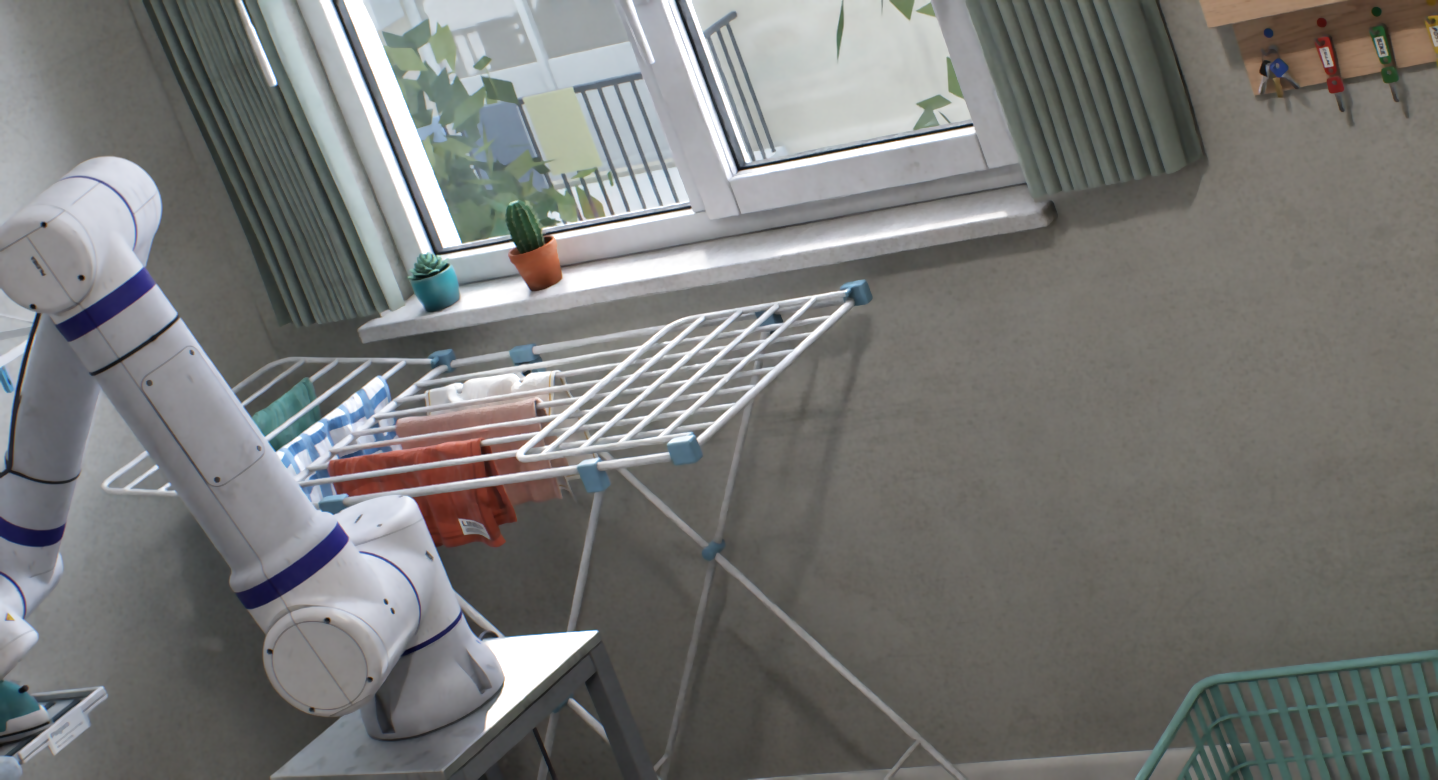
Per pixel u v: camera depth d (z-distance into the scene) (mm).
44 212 3929
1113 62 4534
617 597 5450
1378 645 4825
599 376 5262
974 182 4905
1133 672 5045
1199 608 4939
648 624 5445
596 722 4792
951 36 4788
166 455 4028
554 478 4919
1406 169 4473
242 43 5197
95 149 5254
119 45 5332
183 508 5314
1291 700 4937
